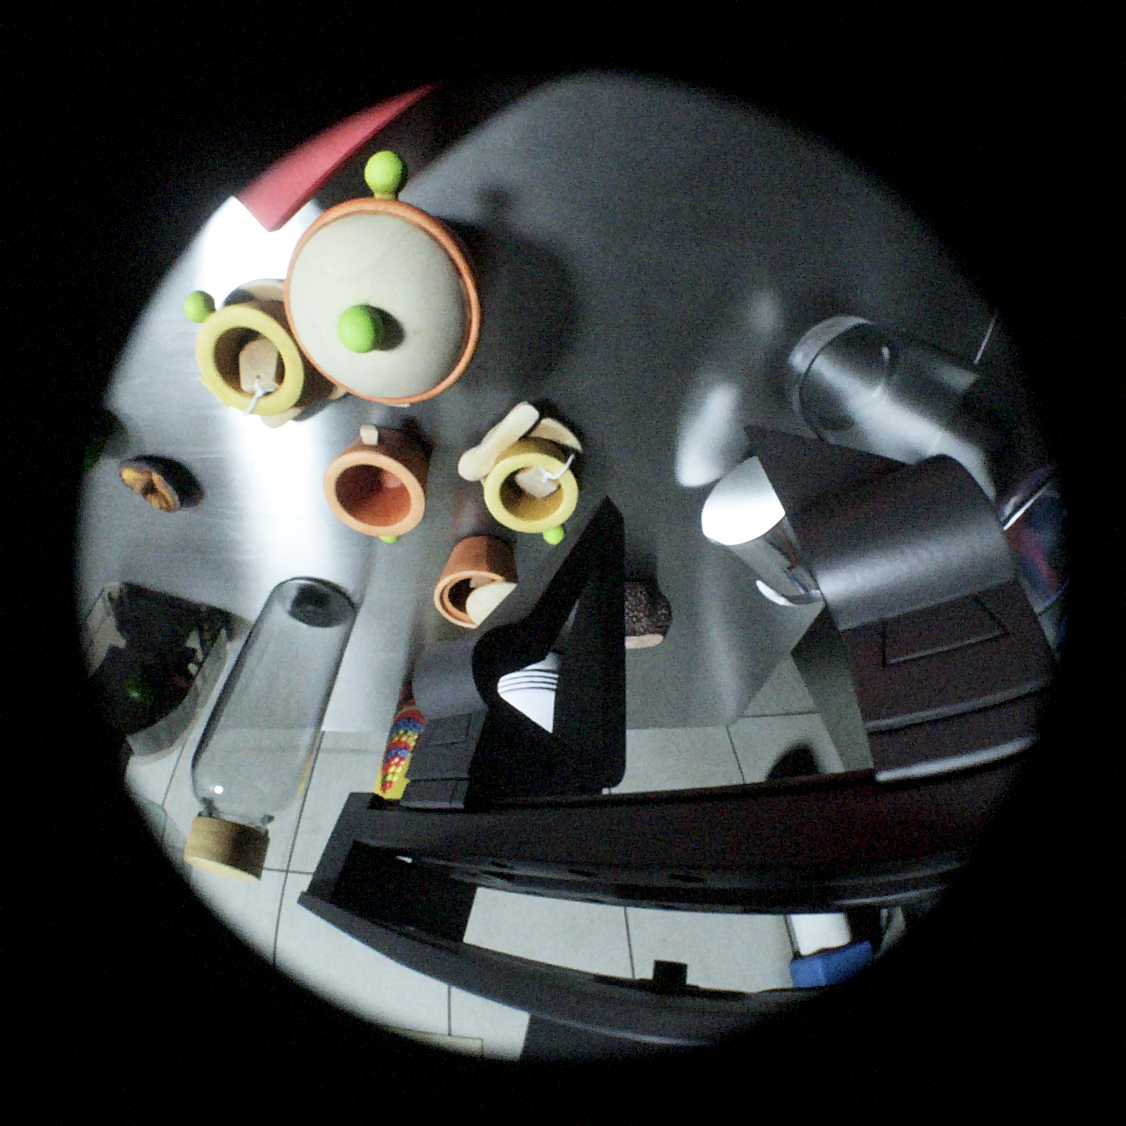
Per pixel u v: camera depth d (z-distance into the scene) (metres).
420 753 0.082
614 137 0.163
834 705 0.563
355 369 0.148
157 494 0.249
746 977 0.421
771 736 0.658
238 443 0.243
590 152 0.167
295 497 0.273
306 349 0.153
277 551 0.303
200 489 0.261
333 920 0.057
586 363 0.233
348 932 0.051
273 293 0.184
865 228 0.189
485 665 0.080
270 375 0.187
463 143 0.160
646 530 0.317
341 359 0.144
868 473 0.061
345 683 0.424
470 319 0.153
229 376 0.188
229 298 0.181
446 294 0.140
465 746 0.075
